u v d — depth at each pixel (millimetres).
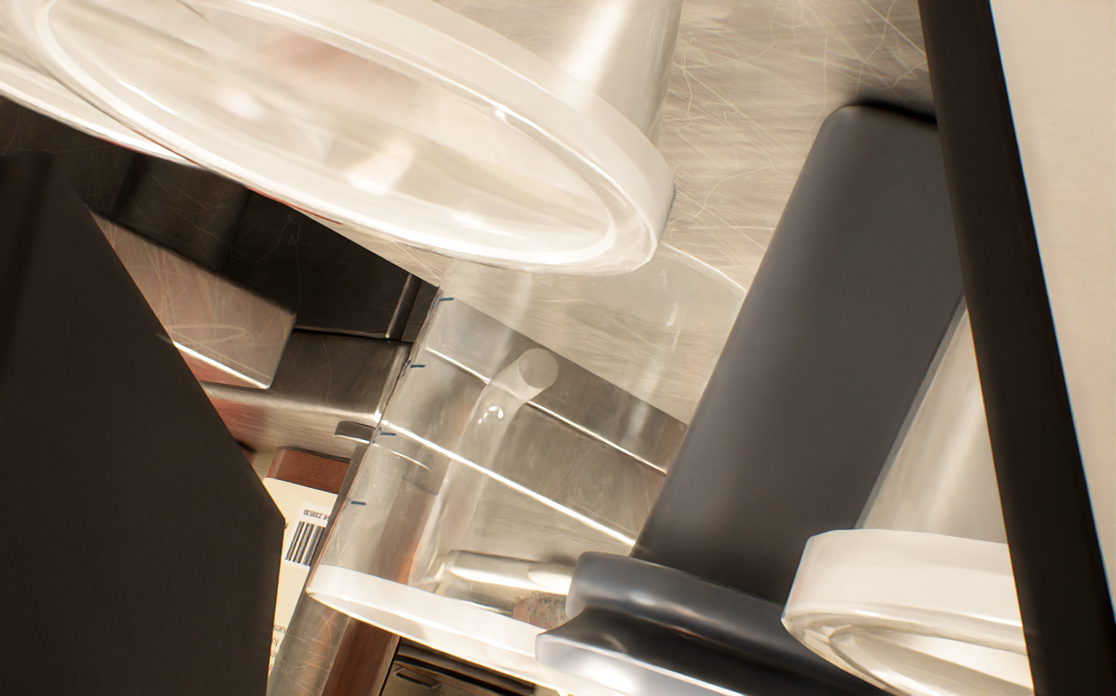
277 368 965
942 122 59
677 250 659
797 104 503
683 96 524
